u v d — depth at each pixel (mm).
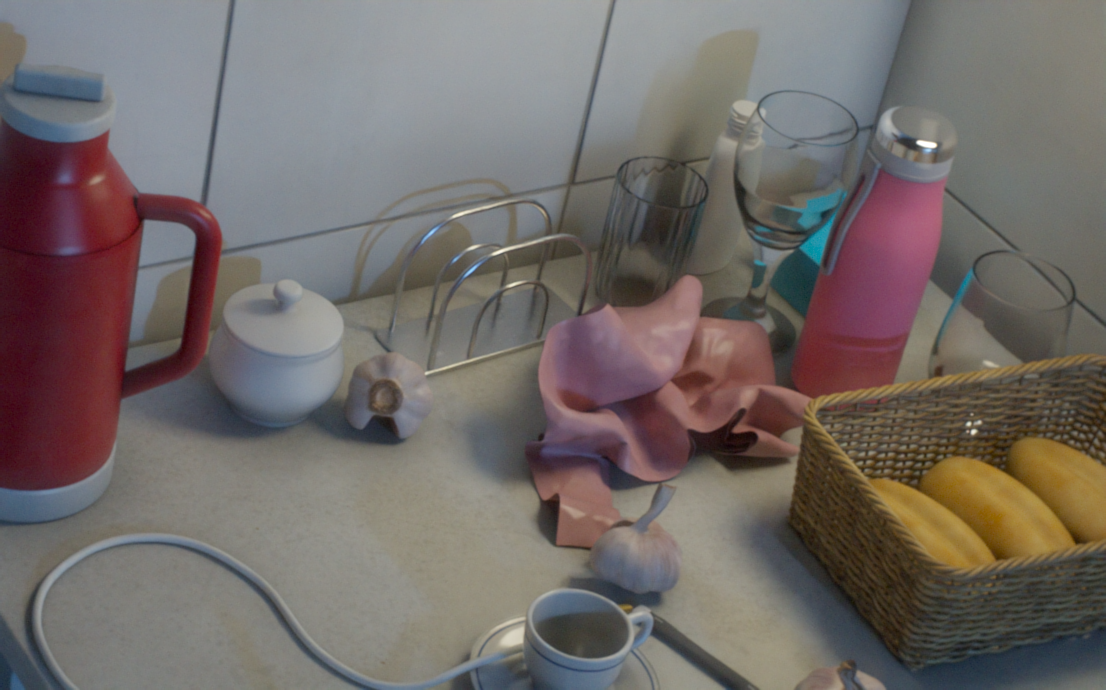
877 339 1899
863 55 2103
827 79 2097
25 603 1647
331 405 1852
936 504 1781
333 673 1643
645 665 1674
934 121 1845
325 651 1657
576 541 1772
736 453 1871
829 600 1774
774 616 1752
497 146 1954
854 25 2077
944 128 1840
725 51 2019
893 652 1735
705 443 1884
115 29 1716
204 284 1661
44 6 1677
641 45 1969
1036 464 1846
